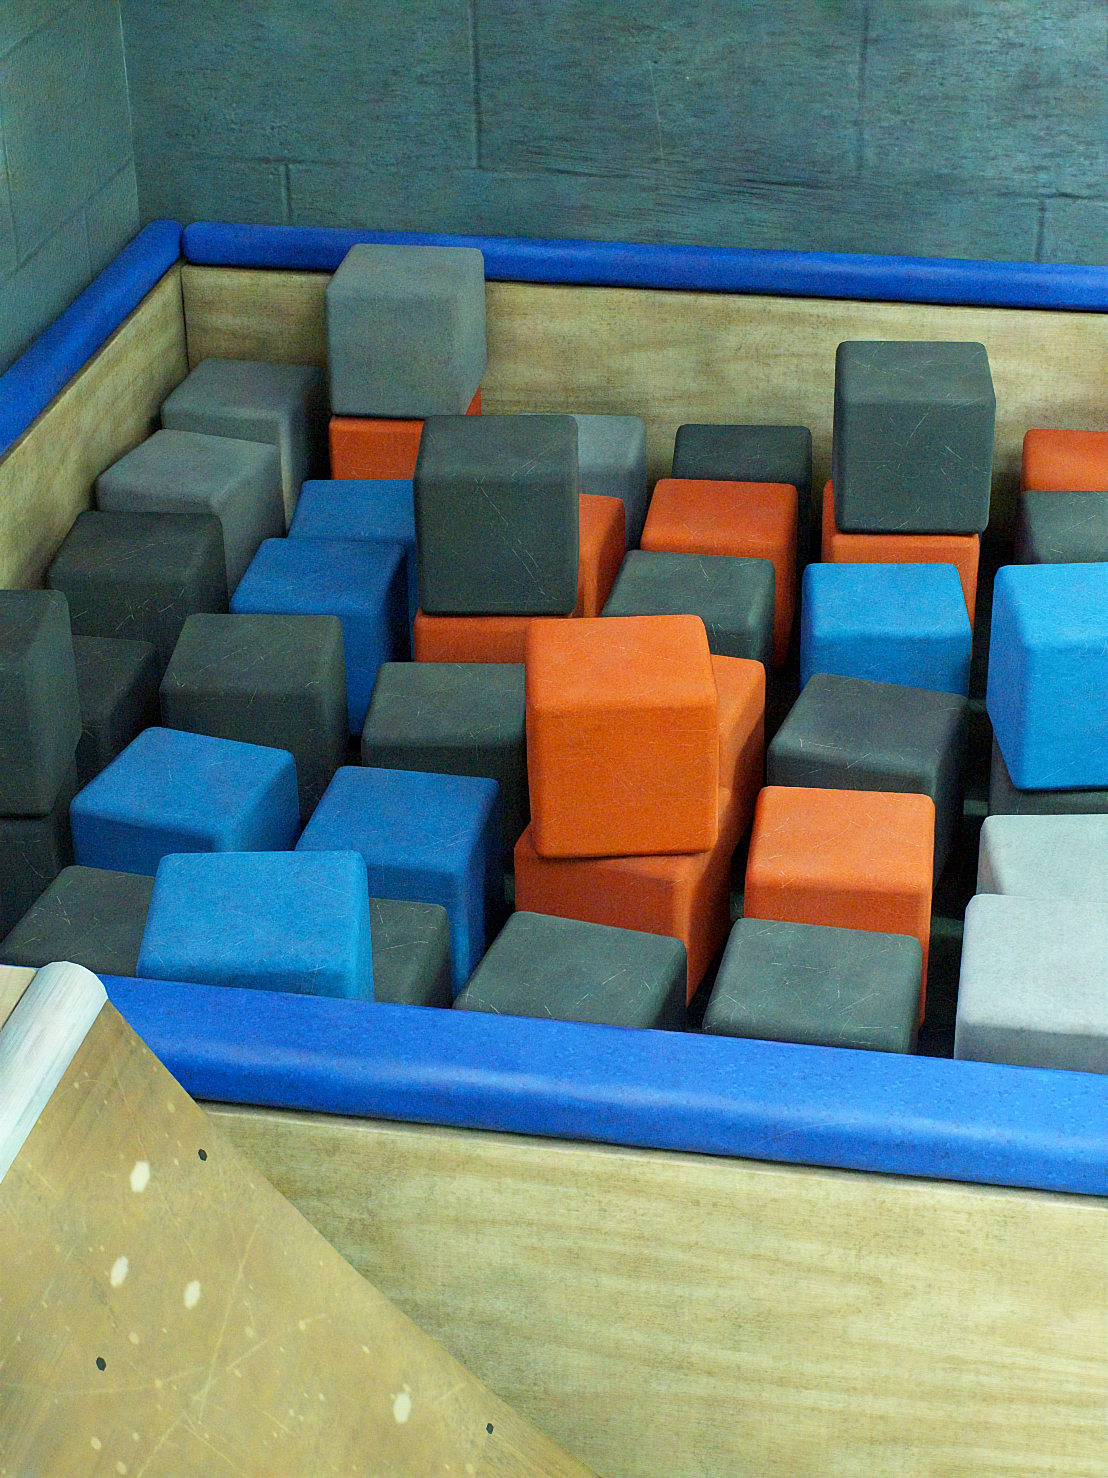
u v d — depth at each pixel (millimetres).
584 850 2388
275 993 1939
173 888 2073
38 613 2517
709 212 3267
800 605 3186
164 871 2096
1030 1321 1850
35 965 2314
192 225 3347
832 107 3177
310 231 3319
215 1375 1652
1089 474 3078
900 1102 1813
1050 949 1947
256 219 3382
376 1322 1793
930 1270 1845
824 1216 1840
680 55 3182
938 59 3127
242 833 2491
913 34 3118
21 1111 1616
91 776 2722
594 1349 1937
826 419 3290
